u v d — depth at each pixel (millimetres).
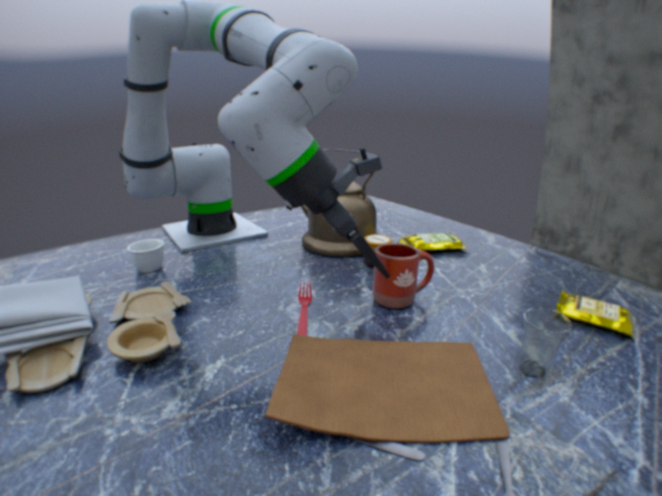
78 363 480
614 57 2640
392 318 674
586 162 3143
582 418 408
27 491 295
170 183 957
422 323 657
